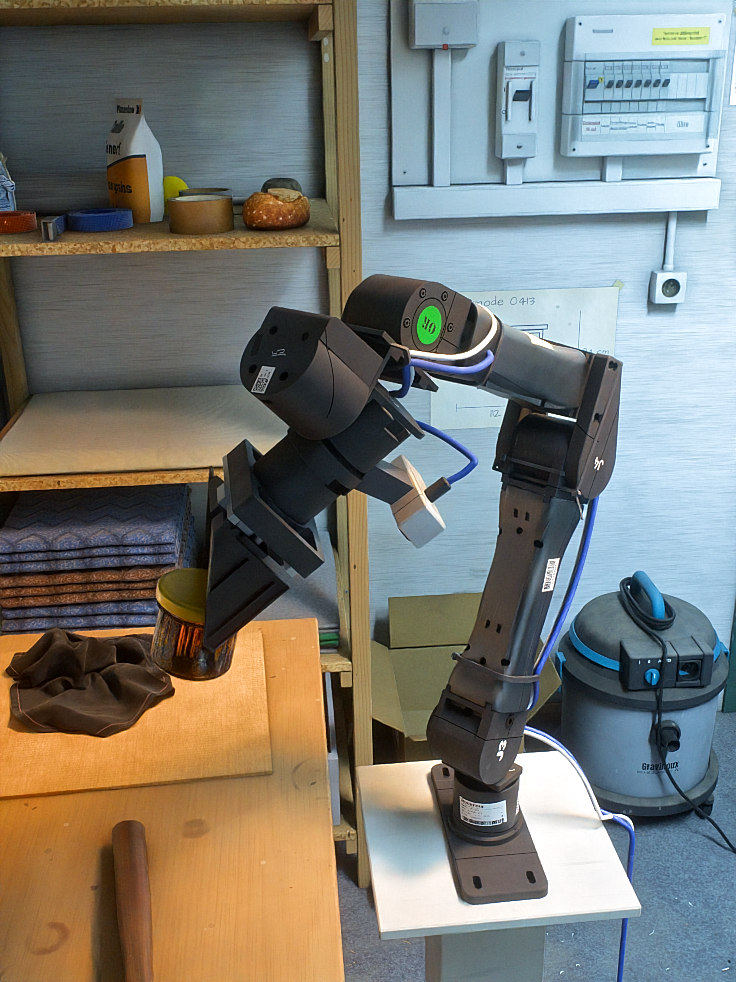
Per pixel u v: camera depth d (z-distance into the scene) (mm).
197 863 942
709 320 2251
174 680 1220
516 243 2156
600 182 2078
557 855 957
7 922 881
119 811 1011
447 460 2321
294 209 1654
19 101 1980
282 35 1975
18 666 1233
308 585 2039
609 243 2172
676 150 2035
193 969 830
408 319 698
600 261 2184
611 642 2113
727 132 2108
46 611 1837
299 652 1283
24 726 1139
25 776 1058
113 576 1823
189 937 861
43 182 1854
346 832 2029
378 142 2061
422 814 1014
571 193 2077
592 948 1929
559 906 899
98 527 1826
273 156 2054
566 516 900
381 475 725
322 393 643
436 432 753
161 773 1058
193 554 2212
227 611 722
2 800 1030
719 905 2021
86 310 2135
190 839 972
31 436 1904
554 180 2098
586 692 2139
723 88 2059
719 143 2115
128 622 1852
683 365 2284
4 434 1936
